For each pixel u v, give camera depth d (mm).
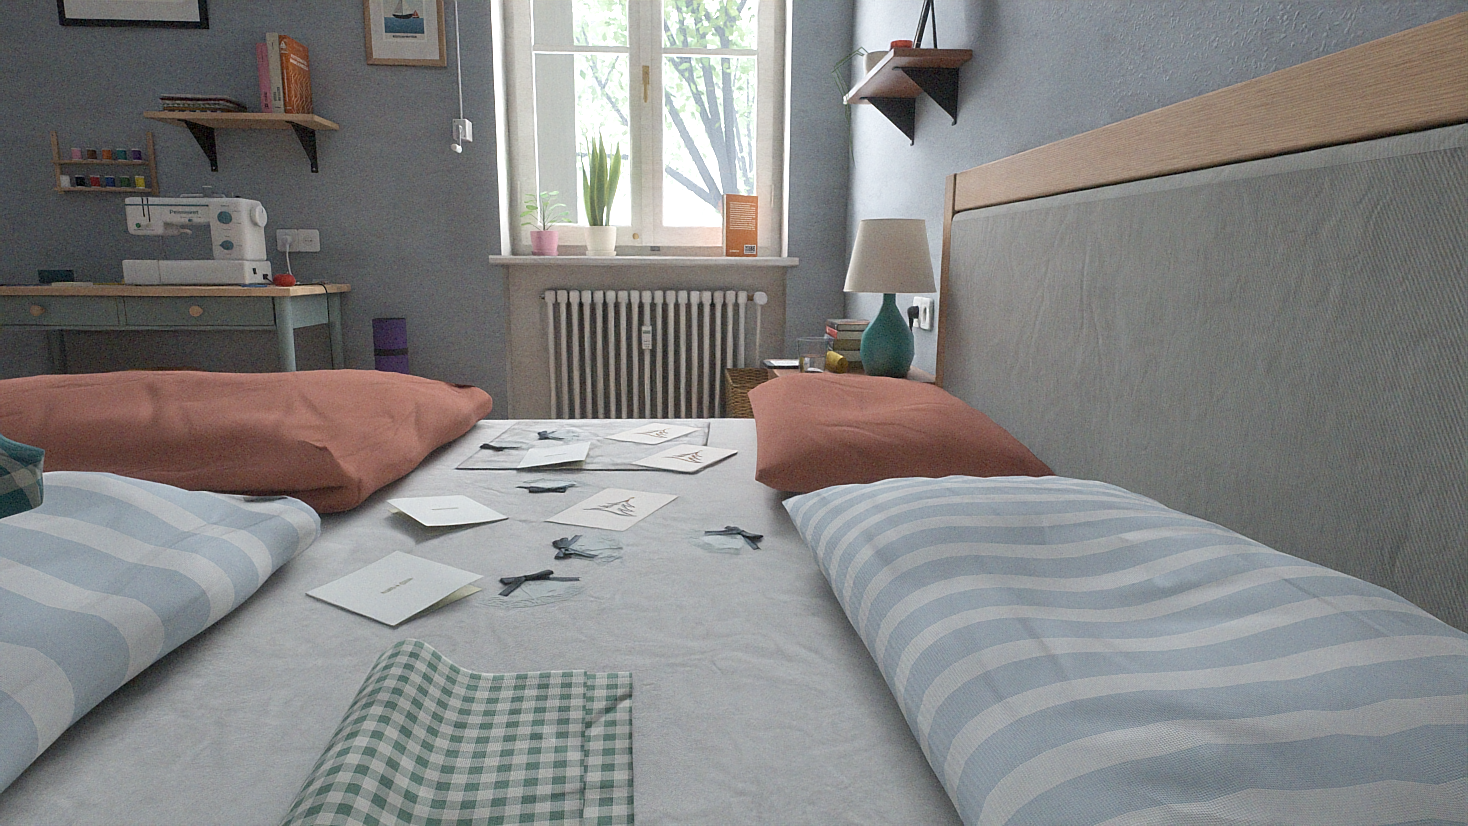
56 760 551
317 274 3127
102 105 2978
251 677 664
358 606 793
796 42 3086
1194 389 923
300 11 2963
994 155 1713
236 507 855
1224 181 870
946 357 1773
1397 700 421
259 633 741
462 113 3058
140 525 738
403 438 1250
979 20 1795
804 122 3139
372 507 1120
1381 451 678
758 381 3210
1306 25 863
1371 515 688
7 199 3013
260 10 2955
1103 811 365
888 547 675
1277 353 795
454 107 3052
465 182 3101
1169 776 379
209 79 2984
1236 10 971
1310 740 397
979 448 1109
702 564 917
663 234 3358
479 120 3066
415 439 1281
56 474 776
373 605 794
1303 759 386
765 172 3339
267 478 1031
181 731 586
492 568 901
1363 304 695
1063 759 401
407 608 784
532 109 3246
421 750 533
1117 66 1234
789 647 721
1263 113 827
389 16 2971
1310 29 858
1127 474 1061
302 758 556
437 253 3141
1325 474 736
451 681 625
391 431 1260
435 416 1384
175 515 786
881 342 1947
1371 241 686
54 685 537
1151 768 385
